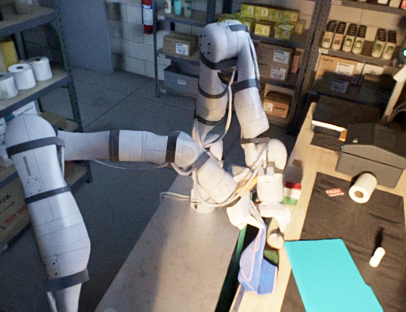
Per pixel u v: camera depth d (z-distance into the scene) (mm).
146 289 1065
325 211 1321
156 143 754
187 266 1140
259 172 815
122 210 2460
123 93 3866
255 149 852
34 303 1877
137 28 3942
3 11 1837
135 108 3618
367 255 1167
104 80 4096
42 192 649
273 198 952
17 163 654
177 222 1289
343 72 2899
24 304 1869
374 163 1413
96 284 1989
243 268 1032
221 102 989
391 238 1234
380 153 1379
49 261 640
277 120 3371
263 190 938
